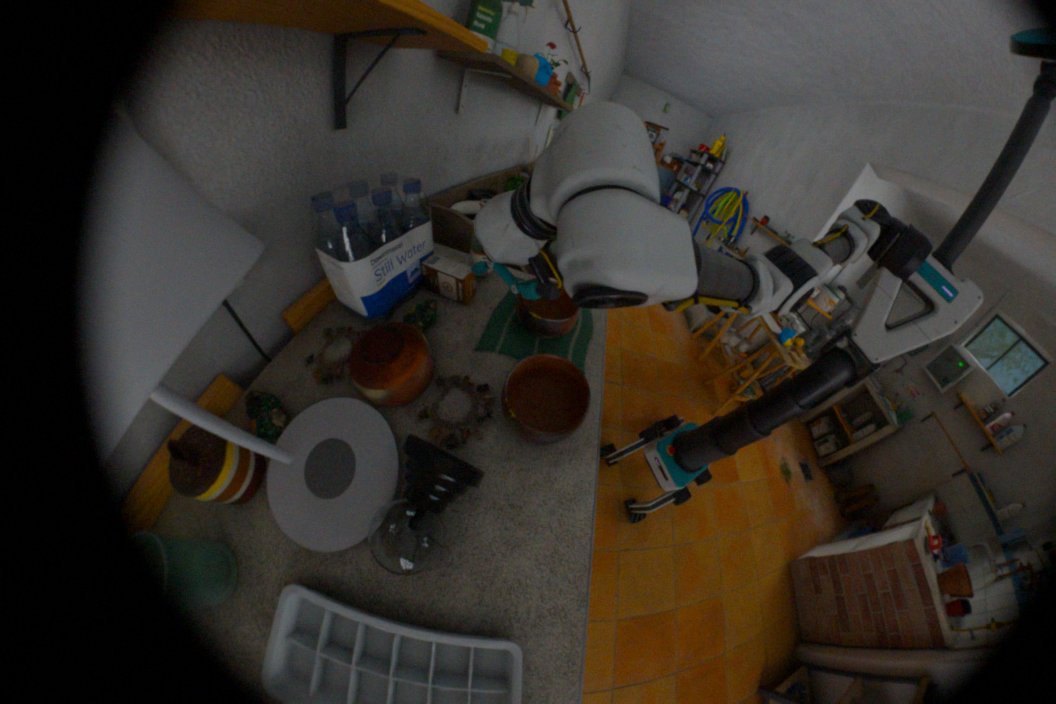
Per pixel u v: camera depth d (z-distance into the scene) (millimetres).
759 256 264
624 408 1338
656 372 1666
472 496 197
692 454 735
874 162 860
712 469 1173
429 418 241
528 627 105
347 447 151
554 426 295
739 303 218
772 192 1970
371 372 194
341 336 244
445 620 83
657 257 116
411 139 364
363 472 145
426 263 353
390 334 235
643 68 2853
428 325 323
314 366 191
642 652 350
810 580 522
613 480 979
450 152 528
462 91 419
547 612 123
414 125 350
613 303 128
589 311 530
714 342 1799
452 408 266
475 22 260
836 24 460
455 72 368
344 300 249
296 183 157
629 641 389
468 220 513
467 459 227
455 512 175
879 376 1322
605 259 105
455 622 85
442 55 279
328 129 171
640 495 952
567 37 787
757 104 2173
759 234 2080
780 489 1141
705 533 845
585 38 992
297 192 164
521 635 96
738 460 1271
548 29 602
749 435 565
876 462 1032
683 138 4228
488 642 72
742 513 965
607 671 275
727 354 1678
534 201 149
